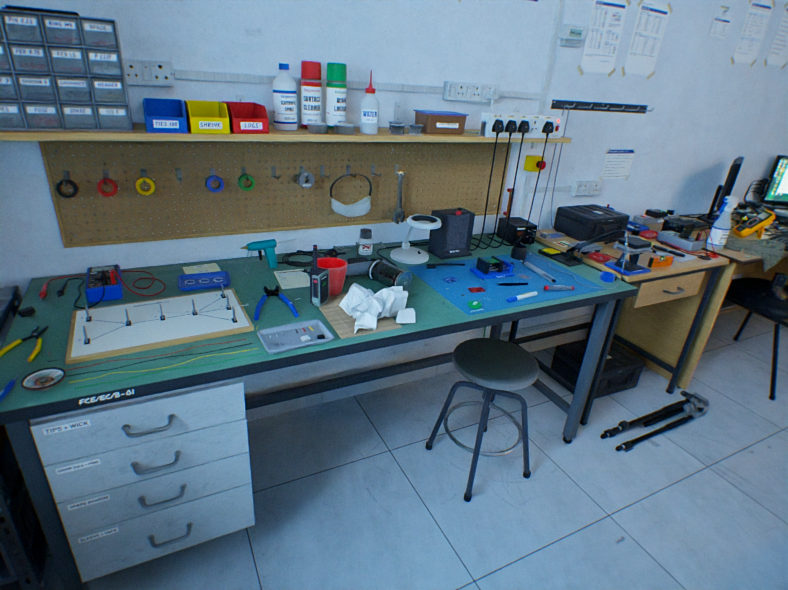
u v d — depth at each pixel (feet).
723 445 6.848
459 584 4.700
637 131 7.807
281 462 5.996
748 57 8.293
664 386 8.136
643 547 5.220
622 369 7.635
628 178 8.180
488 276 5.459
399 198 6.070
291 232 5.819
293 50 4.994
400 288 4.594
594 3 6.418
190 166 4.962
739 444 6.890
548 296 5.152
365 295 4.503
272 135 4.454
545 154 7.124
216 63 4.728
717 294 7.330
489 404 5.802
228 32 4.665
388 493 5.666
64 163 4.462
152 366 3.511
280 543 4.975
